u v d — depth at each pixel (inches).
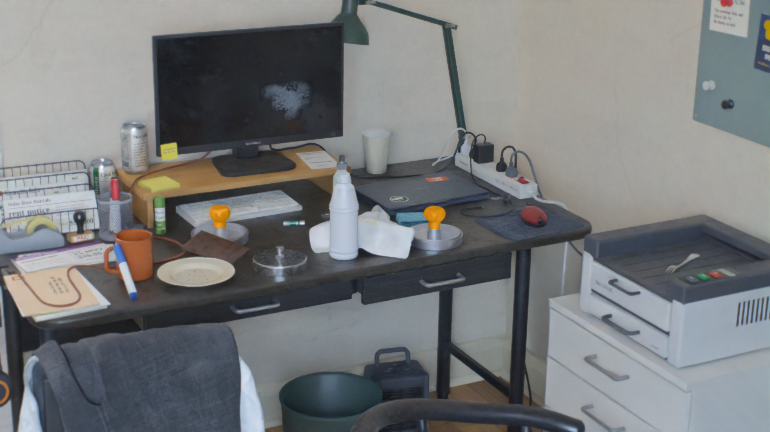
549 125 151.15
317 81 135.85
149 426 96.68
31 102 130.14
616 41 138.08
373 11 144.37
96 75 132.33
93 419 94.16
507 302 164.67
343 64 136.56
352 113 146.88
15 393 133.78
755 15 118.93
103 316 109.26
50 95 130.80
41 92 130.30
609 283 115.57
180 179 131.51
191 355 97.32
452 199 136.27
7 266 118.46
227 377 98.85
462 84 152.35
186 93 130.22
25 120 130.39
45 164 130.17
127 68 133.58
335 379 140.53
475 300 162.37
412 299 158.00
